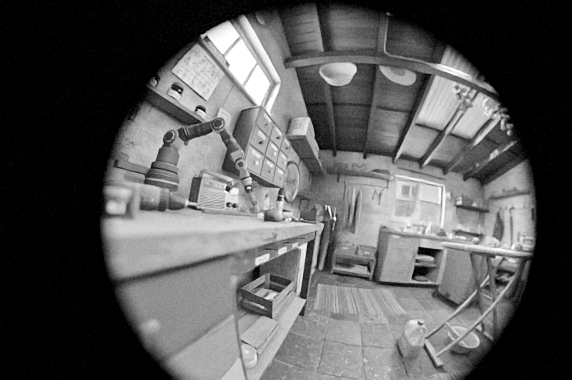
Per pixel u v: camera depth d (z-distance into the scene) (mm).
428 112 1305
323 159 2688
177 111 306
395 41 610
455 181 2098
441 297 1383
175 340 93
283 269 1285
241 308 763
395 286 1854
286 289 920
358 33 634
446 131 1322
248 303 758
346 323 1019
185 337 109
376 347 723
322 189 2672
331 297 1466
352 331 914
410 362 531
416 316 1058
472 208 1873
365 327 963
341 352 687
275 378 436
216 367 147
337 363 591
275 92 1012
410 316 1075
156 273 95
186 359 97
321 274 2161
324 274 2177
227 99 571
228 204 579
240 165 456
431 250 2009
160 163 267
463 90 584
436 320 930
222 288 200
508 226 1231
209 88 424
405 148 2074
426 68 643
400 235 1831
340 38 719
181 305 117
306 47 852
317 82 1299
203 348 134
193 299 138
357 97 1420
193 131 328
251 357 377
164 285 98
